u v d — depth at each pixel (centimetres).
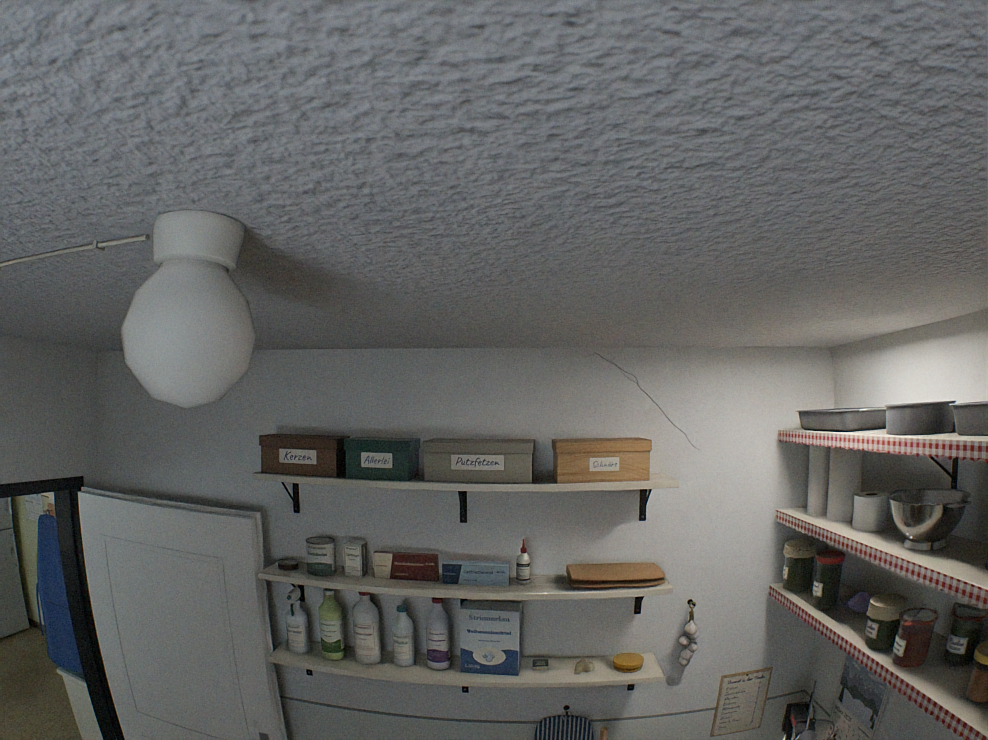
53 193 39.9
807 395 172.9
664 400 176.7
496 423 179.8
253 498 182.8
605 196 50.2
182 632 161.9
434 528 177.7
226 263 54.1
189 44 24.0
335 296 96.9
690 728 162.7
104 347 177.9
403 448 162.8
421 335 150.9
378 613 166.4
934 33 18.6
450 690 171.2
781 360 174.9
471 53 28.1
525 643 171.4
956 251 54.8
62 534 171.0
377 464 163.3
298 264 74.0
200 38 23.7
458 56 28.3
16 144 29.2
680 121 34.8
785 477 170.7
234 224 53.7
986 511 85.7
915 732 87.7
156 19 21.0
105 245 55.7
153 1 19.5
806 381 173.4
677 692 165.2
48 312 100.8
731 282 83.3
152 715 158.1
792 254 65.4
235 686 159.0
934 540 91.1
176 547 165.2
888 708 104.9
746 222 54.8
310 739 171.6
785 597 150.1
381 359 184.5
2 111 24.2
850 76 25.4
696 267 75.1
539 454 177.8
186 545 165.2
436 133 38.1
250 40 24.8
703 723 162.5
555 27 25.4
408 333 146.8
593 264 75.4
